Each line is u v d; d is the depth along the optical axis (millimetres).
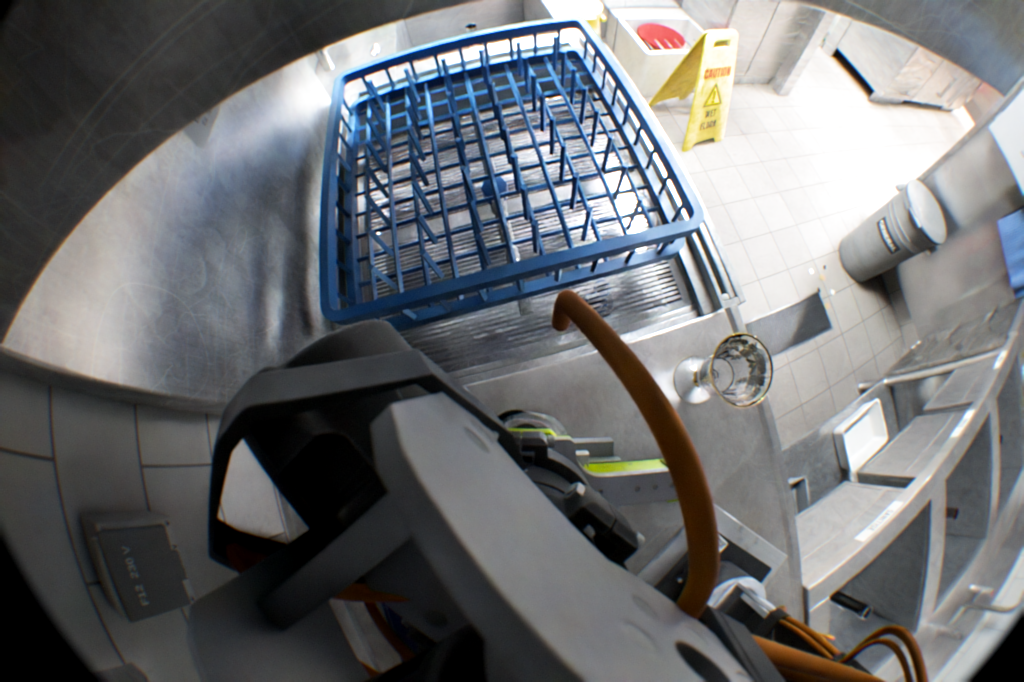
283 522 326
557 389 446
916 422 575
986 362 469
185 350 209
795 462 964
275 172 414
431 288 393
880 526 308
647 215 508
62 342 80
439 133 586
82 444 97
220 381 244
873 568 393
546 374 454
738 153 1637
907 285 1192
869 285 1355
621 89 511
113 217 141
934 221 831
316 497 64
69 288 92
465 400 73
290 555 58
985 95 1600
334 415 68
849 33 1732
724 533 353
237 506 263
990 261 630
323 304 391
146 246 179
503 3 940
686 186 429
